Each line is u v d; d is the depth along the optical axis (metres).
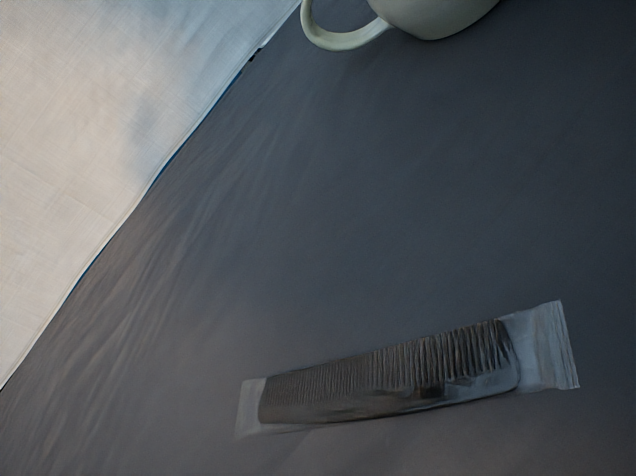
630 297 0.144
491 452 0.150
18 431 0.447
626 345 0.138
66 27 0.435
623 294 0.146
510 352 0.160
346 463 0.185
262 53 0.505
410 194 0.239
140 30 0.465
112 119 0.493
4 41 0.420
